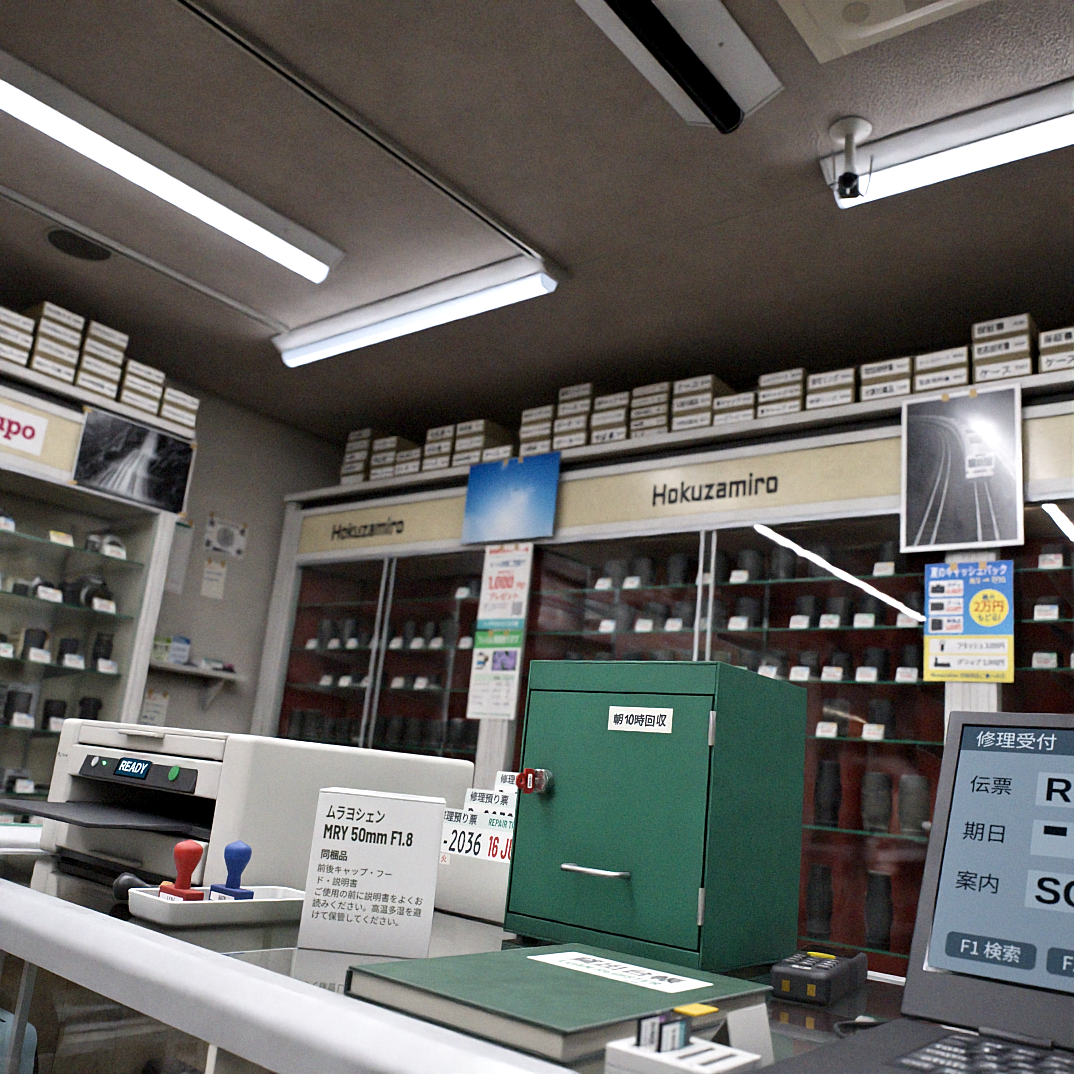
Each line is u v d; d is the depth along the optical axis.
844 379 2.814
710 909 0.845
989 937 0.674
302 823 1.026
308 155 2.467
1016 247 2.543
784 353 3.291
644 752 0.912
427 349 3.550
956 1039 0.610
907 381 2.694
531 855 0.962
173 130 2.417
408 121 2.298
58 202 2.800
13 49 2.175
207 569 4.126
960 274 2.699
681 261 2.787
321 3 1.958
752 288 2.894
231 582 4.214
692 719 0.890
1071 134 1.990
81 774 1.161
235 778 0.983
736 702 0.907
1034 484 2.412
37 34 2.120
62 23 2.080
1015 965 0.654
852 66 1.981
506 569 3.428
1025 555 2.788
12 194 2.758
